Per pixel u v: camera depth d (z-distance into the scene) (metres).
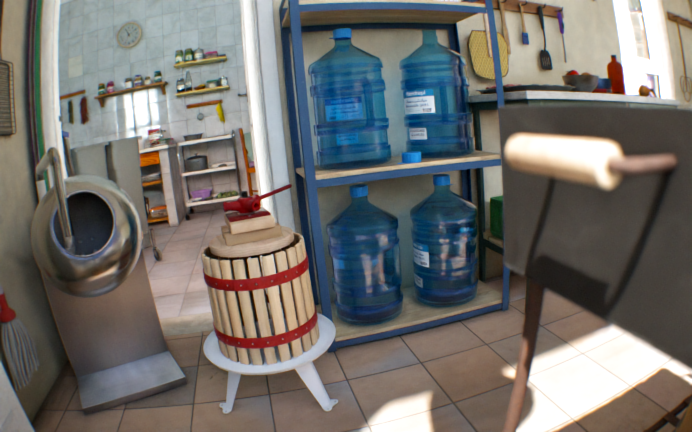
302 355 1.122
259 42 1.533
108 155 2.491
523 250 0.336
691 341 0.167
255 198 1.164
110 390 1.199
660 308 0.193
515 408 0.424
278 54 1.572
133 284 1.387
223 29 4.202
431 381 1.248
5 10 1.007
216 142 4.444
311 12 1.352
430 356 1.394
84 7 3.690
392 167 1.421
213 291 1.076
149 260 2.842
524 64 1.833
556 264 0.294
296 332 1.102
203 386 1.301
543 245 0.308
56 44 1.437
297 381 1.320
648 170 0.168
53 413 1.060
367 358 1.429
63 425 1.008
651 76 2.423
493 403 1.089
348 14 1.436
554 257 0.296
